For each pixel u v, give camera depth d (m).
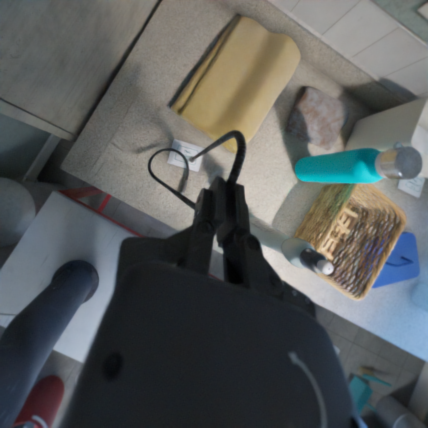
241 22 0.461
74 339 0.495
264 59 0.452
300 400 0.056
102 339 0.054
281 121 0.495
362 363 1.561
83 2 0.278
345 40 0.425
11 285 0.476
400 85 0.452
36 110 0.302
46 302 0.350
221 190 0.119
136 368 0.050
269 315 0.072
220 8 0.475
